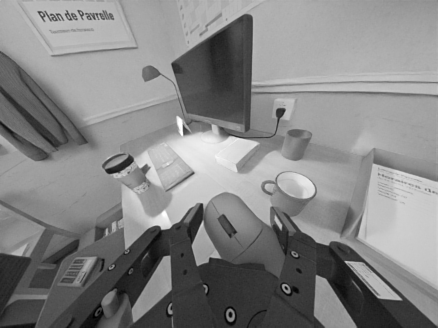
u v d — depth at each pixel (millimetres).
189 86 563
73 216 875
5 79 419
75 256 480
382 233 193
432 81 208
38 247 600
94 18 563
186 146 644
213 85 432
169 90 996
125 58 727
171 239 70
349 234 192
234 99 392
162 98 968
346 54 294
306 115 451
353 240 201
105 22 596
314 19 302
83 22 544
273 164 409
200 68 436
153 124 1023
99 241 522
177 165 477
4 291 289
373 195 249
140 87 850
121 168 316
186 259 52
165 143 695
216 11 485
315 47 332
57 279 415
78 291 379
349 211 237
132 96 840
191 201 338
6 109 452
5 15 386
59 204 786
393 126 294
